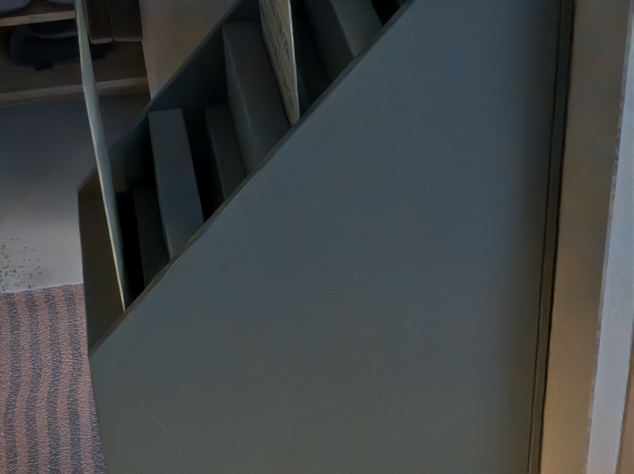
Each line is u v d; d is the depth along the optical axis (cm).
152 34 58.6
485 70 42.7
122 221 55.0
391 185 44.5
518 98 43.5
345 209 44.6
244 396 48.2
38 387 210.3
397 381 49.1
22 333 220.5
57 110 276.1
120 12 66.2
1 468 196.9
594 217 43.0
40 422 204.2
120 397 47.3
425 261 46.4
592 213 43.1
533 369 49.9
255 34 50.3
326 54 47.3
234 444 49.3
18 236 242.5
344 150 43.4
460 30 41.8
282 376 48.0
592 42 41.2
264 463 50.1
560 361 48.6
